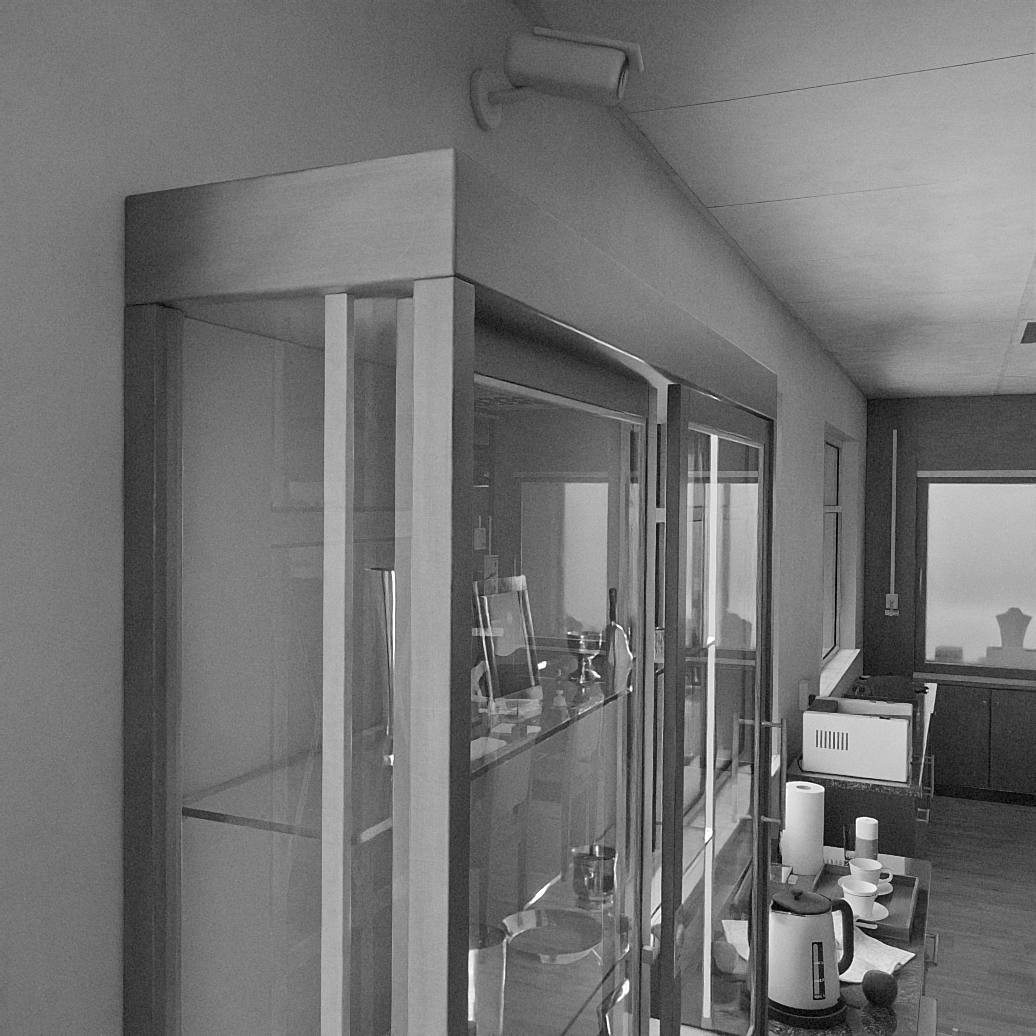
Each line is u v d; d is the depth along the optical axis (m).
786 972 2.018
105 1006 0.733
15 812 0.660
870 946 2.348
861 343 4.224
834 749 3.470
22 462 0.661
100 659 0.724
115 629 0.736
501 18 1.323
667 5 1.364
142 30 0.750
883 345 4.271
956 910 4.571
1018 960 4.074
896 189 2.156
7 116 0.646
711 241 2.434
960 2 1.348
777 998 2.026
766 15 1.389
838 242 2.593
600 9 1.379
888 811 3.360
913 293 3.214
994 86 1.621
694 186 2.151
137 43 0.746
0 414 0.645
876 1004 2.071
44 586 0.678
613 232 1.758
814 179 2.091
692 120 1.780
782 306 3.395
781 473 3.435
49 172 0.676
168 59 0.775
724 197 2.225
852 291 3.191
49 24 0.674
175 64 0.782
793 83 1.616
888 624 6.405
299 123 0.928
